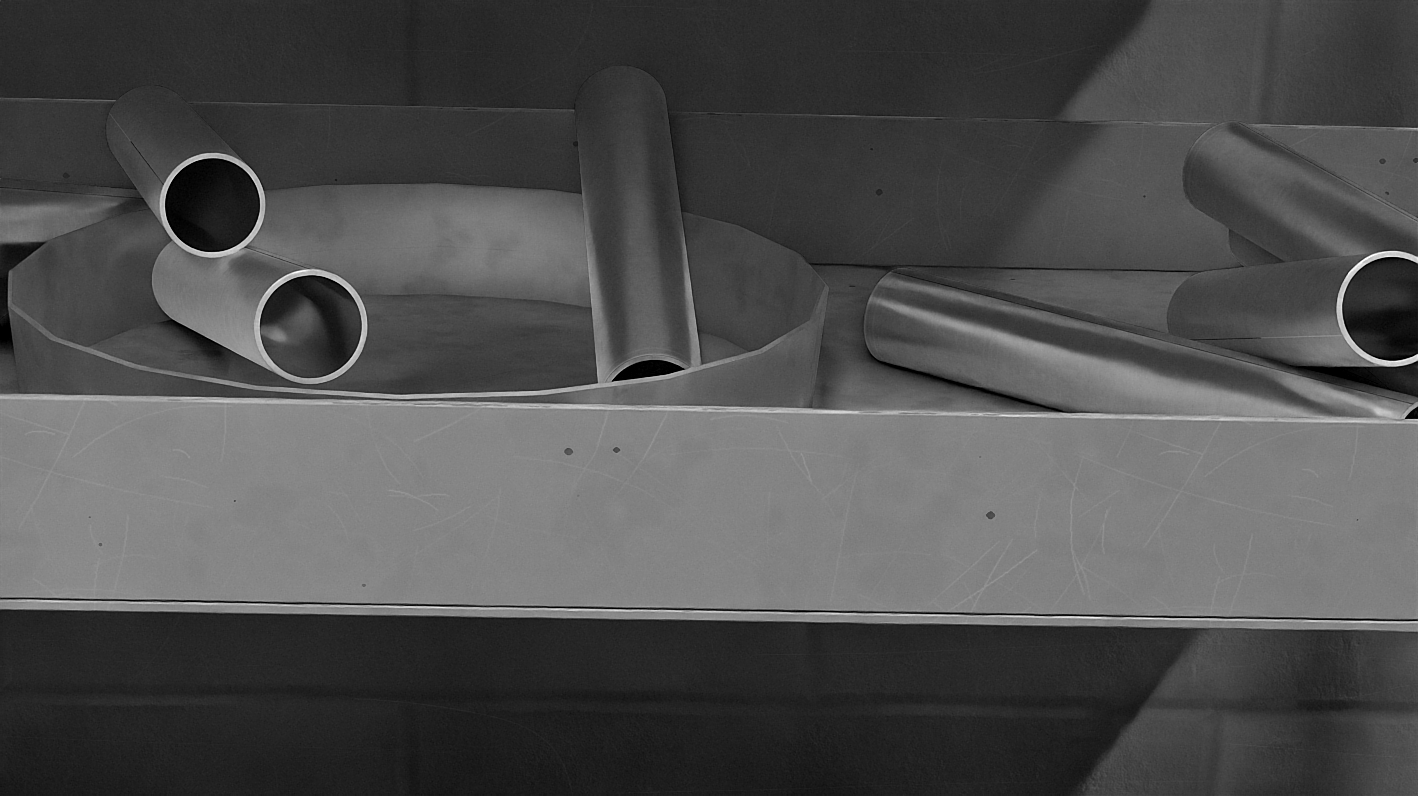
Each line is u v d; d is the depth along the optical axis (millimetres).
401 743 1708
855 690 1707
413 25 1603
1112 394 1316
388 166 1546
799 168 1553
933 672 1706
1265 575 1130
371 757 1710
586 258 1471
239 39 1602
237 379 1356
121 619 1684
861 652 1702
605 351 1286
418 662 1696
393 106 1540
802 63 1614
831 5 1606
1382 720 1721
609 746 1712
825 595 1127
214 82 1608
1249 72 1622
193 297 1307
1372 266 1227
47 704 1696
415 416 1105
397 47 1606
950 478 1117
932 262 1567
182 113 1416
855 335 1454
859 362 1415
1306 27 1616
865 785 1723
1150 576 1129
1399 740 1725
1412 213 1568
